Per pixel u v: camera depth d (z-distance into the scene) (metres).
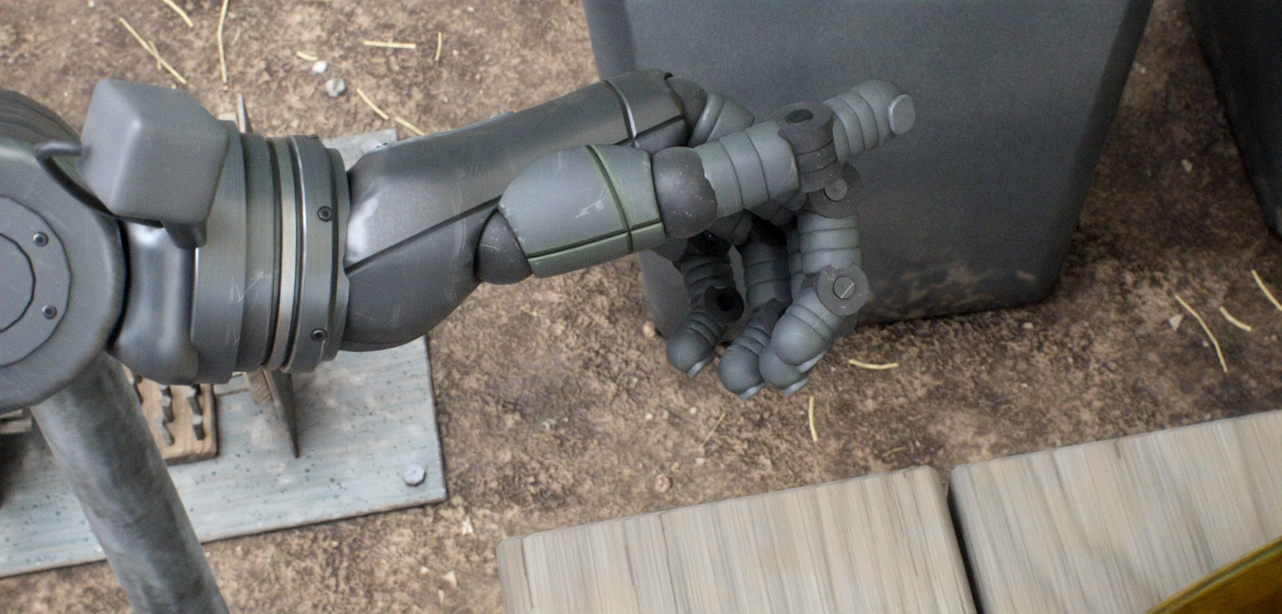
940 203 1.514
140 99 0.483
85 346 0.554
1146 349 1.627
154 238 0.556
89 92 1.798
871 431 1.602
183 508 0.975
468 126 0.598
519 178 0.583
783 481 1.583
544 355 1.649
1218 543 0.716
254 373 1.528
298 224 0.571
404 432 1.611
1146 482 0.728
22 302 0.545
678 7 1.303
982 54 1.376
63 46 1.823
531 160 0.585
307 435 1.613
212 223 0.560
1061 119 1.446
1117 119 1.737
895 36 1.350
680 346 0.645
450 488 1.594
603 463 1.598
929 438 1.596
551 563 0.723
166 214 0.484
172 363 0.566
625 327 1.658
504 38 1.806
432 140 0.591
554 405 1.627
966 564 0.732
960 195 1.508
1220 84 1.725
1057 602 0.707
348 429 1.614
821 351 0.611
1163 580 0.710
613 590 0.717
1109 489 0.728
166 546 0.967
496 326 1.663
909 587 0.713
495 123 0.596
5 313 0.545
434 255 0.577
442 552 1.566
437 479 1.589
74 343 0.553
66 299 0.548
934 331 1.643
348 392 1.631
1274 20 1.550
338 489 1.589
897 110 0.595
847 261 0.611
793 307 0.611
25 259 0.543
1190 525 0.719
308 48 1.810
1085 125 1.455
